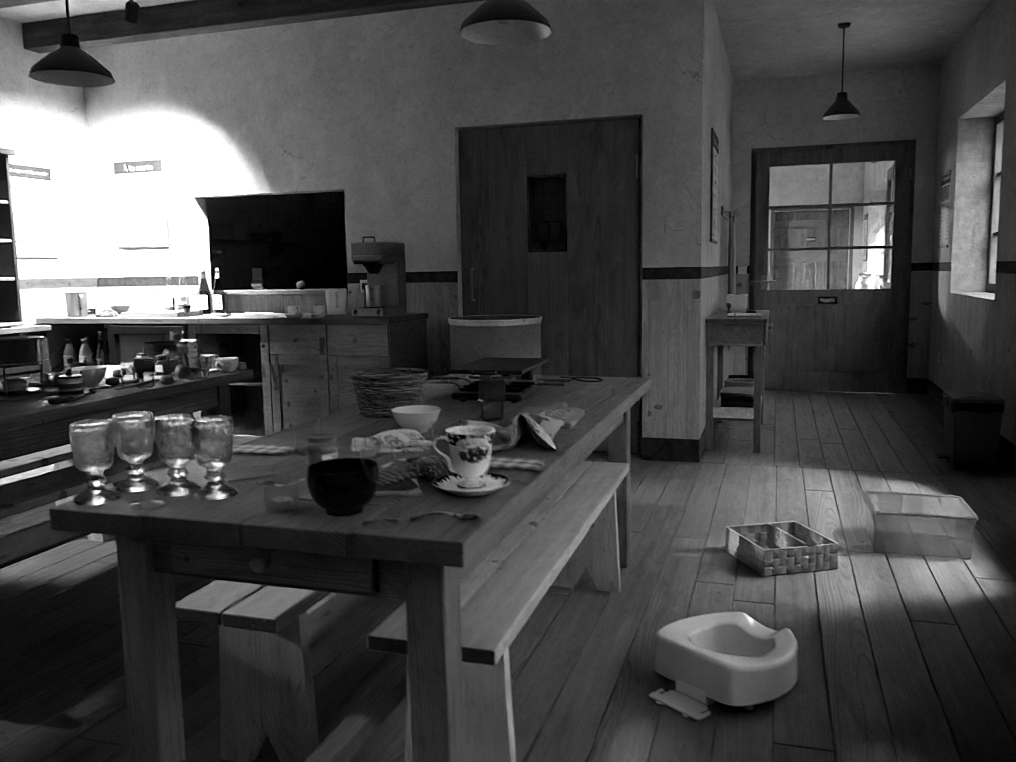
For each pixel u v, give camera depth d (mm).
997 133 6604
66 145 6195
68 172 6217
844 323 7948
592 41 5173
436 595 1538
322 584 1602
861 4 5726
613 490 2969
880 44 6782
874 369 7917
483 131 5503
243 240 7792
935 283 7550
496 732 1874
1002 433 5214
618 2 5100
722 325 5483
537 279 5513
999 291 5358
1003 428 5193
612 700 2394
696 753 2126
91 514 1642
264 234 8199
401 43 5541
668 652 2431
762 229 8071
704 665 2332
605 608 3044
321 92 5754
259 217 8510
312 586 1633
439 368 5739
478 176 5549
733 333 5468
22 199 5825
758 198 8048
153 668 1758
